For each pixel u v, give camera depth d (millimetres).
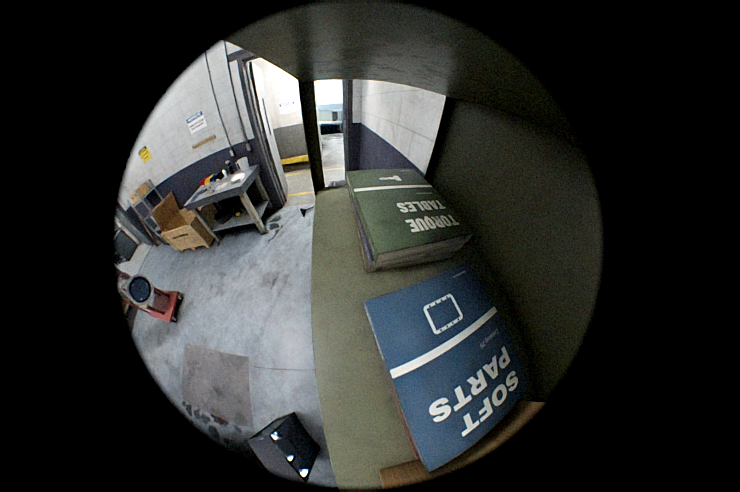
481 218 319
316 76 183
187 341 902
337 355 196
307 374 1009
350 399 152
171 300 1026
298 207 2438
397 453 85
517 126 145
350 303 253
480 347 145
